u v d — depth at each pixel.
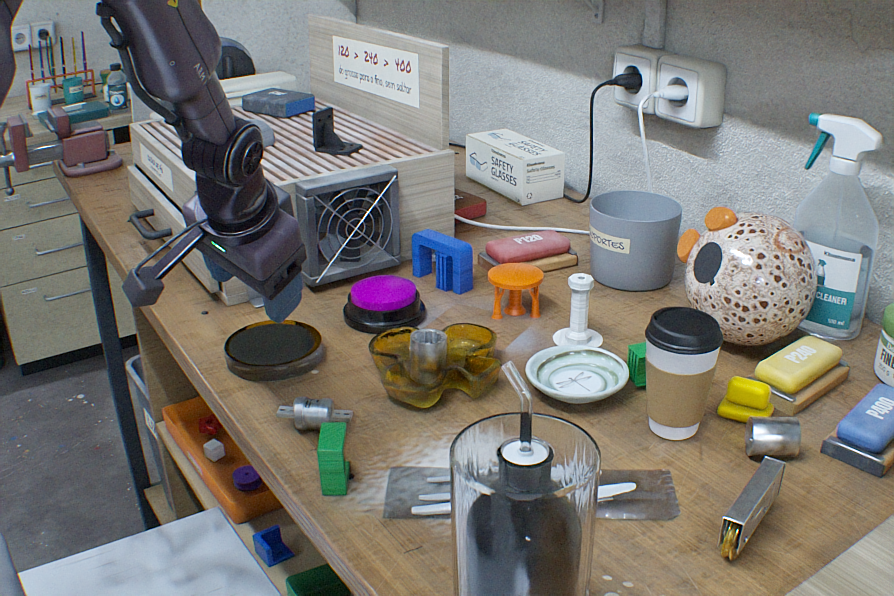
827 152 1.031
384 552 0.635
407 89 1.150
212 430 1.371
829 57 0.994
